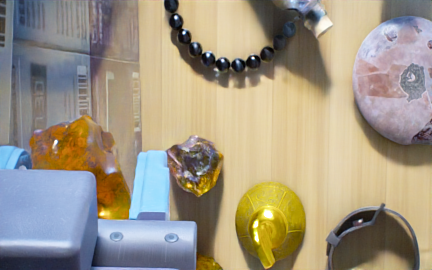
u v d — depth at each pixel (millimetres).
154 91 558
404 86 512
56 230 188
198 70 552
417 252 509
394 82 513
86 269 198
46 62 363
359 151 539
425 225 536
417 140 518
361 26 533
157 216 241
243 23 545
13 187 203
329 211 545
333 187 543
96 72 446
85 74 424
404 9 528
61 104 384
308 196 546
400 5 528
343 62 536
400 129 516
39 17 354
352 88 537
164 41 554
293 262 551
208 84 552
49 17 368
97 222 218
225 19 547
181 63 553
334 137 541
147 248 219
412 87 511
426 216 535
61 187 204
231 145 552
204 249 560
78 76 412
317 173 544
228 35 547
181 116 556
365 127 537
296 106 543
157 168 268
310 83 541
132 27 536
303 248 549
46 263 185
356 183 541
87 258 200
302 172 546
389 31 515
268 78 545
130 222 229
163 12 553
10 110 320
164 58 555
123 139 506
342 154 541
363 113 524
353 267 545
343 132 540
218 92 551
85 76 424
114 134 484
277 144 547
